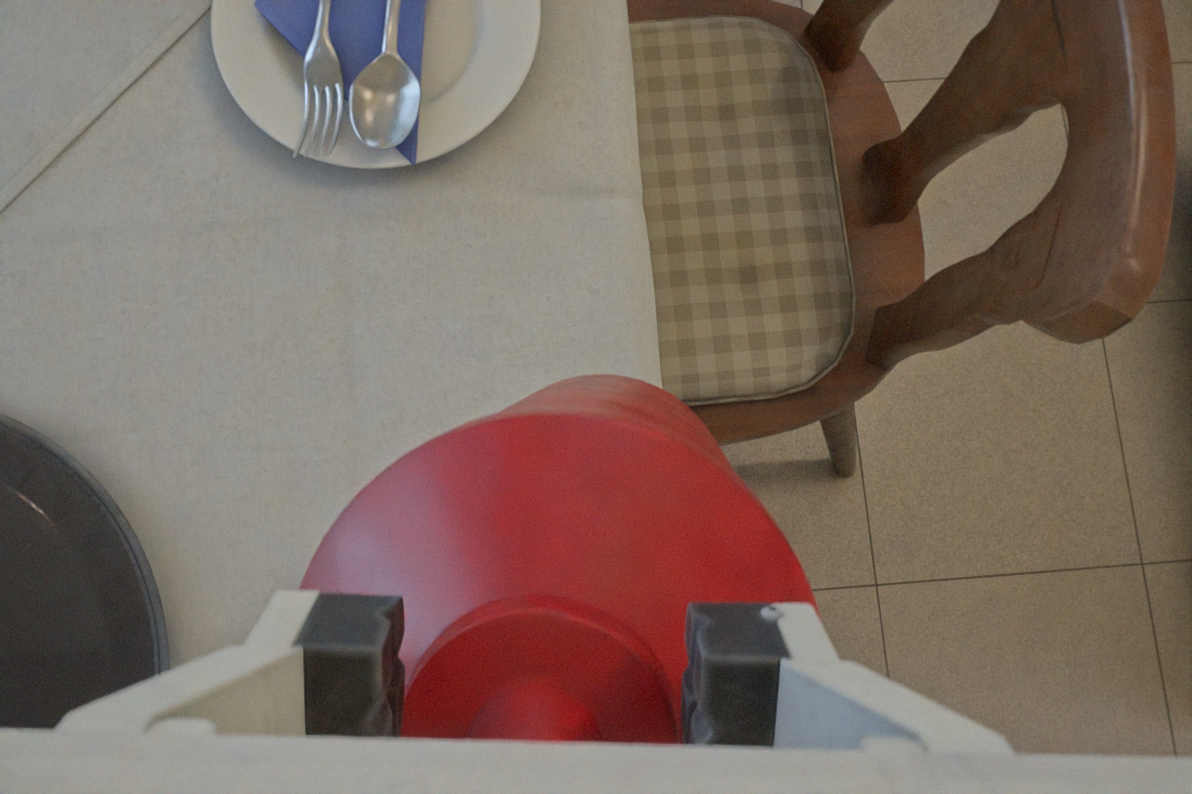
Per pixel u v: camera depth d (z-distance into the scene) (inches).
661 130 39.52
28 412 26.48
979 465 56.53
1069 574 55.51
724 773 3.28
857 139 40.70
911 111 60.32
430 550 6.13
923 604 55.11
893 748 4.01
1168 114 26.13
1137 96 26.28
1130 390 57.42
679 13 41.60
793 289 38.50
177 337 26.90
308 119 27.18
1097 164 27.18
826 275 38.69
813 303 38.45
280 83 27.49
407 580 6.11
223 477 26.25
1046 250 28.25
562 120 28.16
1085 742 53.91
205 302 27.08
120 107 28.05
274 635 4.81
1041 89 30.23
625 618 5.80
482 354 26.92
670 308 38.24
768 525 6.42
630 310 27.21
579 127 28.13
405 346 26.94
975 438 56.80
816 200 39.24
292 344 26.91
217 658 4.57
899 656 54.59
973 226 59.07
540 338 27.02
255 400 26.62
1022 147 60.00
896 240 39.95
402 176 27.79
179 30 28.42
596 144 28.04
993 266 31.10
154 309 27.03
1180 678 54.58
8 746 3.32
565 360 26.92
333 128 27.24
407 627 5.99
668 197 39.02
